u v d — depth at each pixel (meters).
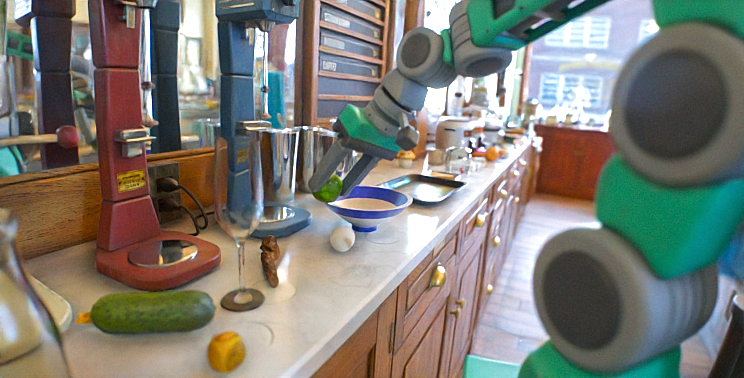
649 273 0.239
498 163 1.713
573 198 4.973
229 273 0.563
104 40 0.485
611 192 0.267
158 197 0.708
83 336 0.384
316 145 0.993
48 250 0.561
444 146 1.765
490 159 1.731
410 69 0.499
